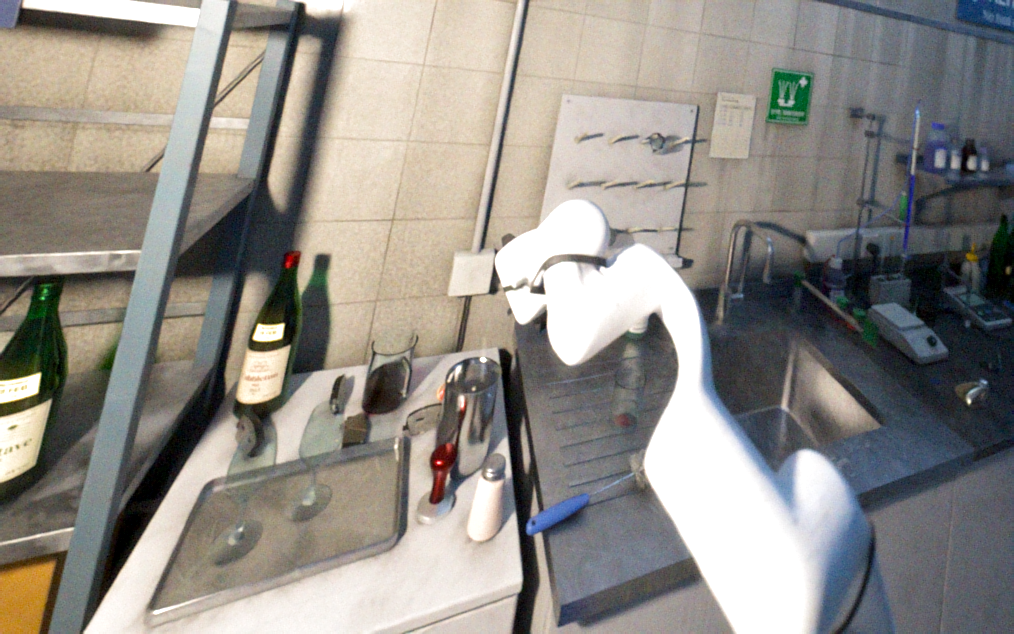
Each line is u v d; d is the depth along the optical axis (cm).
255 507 80.8
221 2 78.0
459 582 75.0
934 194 212.6
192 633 64.7
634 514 87.0
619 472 94.6
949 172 194.8
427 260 125.4
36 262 69.0
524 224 136.1
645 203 150.0
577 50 143.2
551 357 124.1
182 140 75.8
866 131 183.6
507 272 64.9
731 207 166.3
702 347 47.8
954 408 128.4
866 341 138.1
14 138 94.2
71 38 97.7
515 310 64.8
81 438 83.3
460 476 91.3
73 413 87.6
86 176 94.7
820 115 184.3
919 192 199.6
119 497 74.1
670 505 39.4
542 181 138.4
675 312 52.9
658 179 152.0
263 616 67.5
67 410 88.0
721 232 164.5
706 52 162.5
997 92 233.4
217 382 107.0
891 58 201.5
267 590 70.4
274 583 70.6
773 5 175.0
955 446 115.1
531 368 119.1
